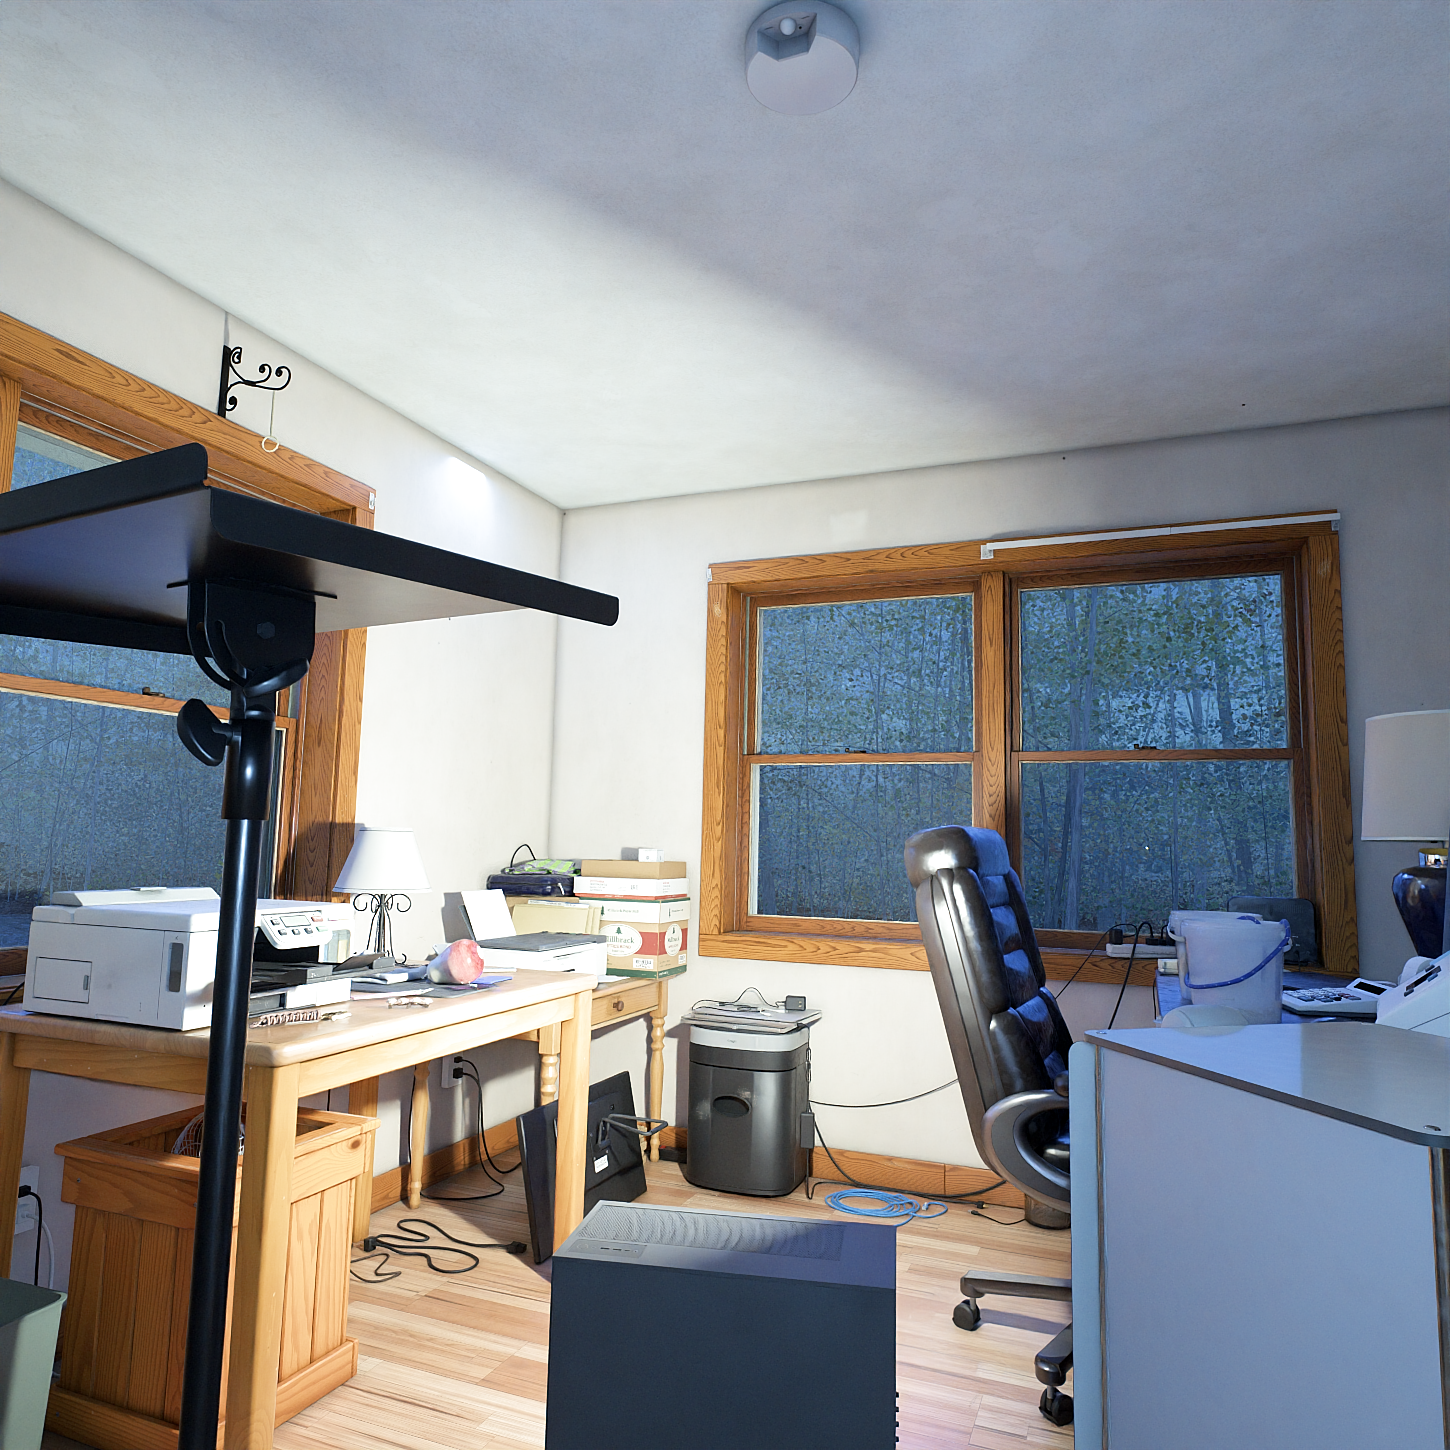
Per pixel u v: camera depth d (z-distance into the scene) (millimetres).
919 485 3523
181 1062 1767
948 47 1673
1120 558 3288
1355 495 3019
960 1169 3201
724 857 3637
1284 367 2745
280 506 486
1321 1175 903
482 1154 3452
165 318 2409
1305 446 3085
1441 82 1725
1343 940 2886
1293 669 3179
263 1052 1659
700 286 2409
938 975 2219
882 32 1646
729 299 2464
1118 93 1767
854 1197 3193
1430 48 1653
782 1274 1408
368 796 3005
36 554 581
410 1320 2316
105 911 1848
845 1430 1360
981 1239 2873
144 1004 1784
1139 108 1801
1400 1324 825
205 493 464
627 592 3907
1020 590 3532
